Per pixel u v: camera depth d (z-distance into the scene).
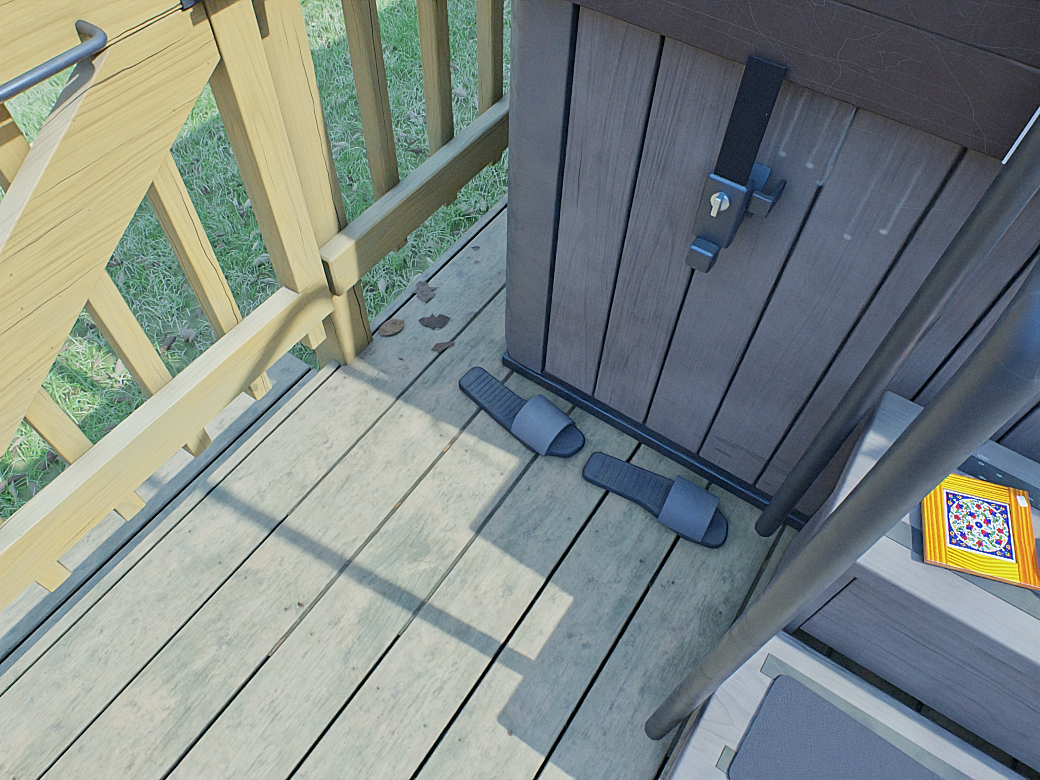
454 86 2.631
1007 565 0.743
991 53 0.566
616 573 1.215
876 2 0.588
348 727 1.068
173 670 1.107
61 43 0.668
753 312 0.961
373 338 1.491
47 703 1.075
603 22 0.795
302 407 1.390
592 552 1.235
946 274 0.656
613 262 1.050
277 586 1.187
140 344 0.975
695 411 1.180
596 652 1.140
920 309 0.696
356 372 1.440
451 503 1.281
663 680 1.118
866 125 0.708
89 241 0.795
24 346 0.789
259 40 0.853
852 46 0.621
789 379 1.008
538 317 1.246
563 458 1.340
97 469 0.968
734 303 0.970
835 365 0.942
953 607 0.728
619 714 1.088
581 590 1.197
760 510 1.288
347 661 1.122
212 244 2.158
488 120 1.404
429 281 1.588
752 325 0.979
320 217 1.162
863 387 0.805
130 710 1.073
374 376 1.436
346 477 1.306
